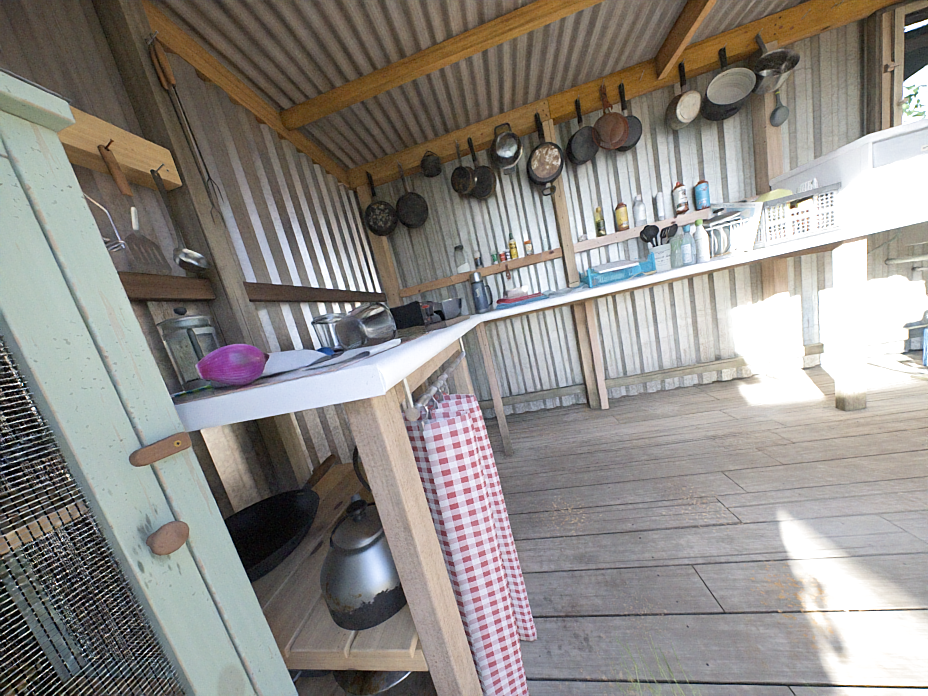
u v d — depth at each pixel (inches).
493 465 23.01
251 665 14.48
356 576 18.46
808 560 31.88
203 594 13.16
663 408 73.48
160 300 30.42
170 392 30.88
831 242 52.78
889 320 71.61
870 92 62.51
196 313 34.59
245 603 14.79
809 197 56.27
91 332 11.48
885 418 51.17
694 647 26.95
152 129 32.18
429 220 82.77
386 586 18.53
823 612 27.27
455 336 29.61
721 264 51.83
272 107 55.62
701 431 60.08
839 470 42.59
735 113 62.12
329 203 68.82
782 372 73.58
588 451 62.46
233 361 14.92
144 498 11.89
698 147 70.25
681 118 64.93
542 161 69.78
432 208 82.90
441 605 16.95
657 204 72.21
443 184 81.14
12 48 24.94
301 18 42.34
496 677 21.52
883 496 37.11
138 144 29.40
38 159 10.94
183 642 12.16
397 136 72.08
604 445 63.30
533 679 27.59
